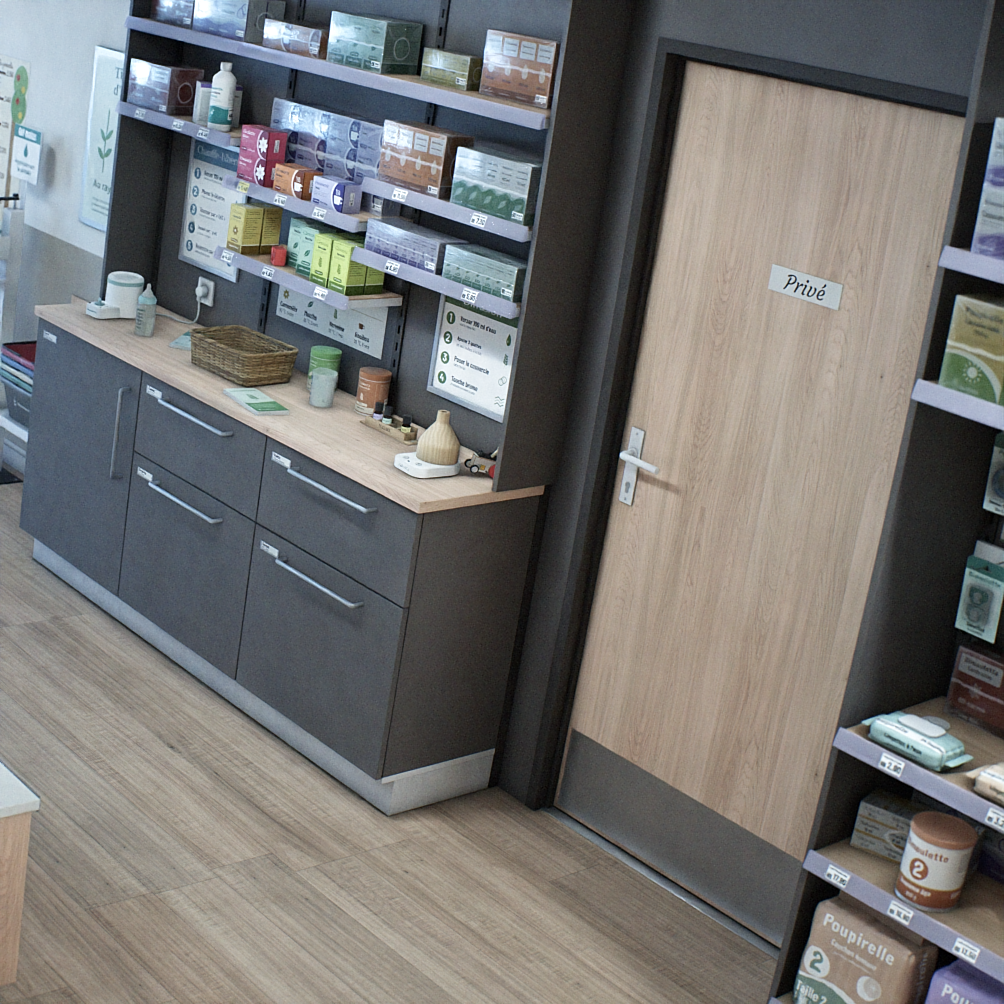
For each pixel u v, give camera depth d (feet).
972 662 11.547
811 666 13.293
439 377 16.159
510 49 14.956
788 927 11.730
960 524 11.553
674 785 14.432
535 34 15.033
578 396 14.934
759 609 13.687
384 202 16.308
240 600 16.413
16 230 21.874
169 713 16.629
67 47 21.431
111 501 18.166
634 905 14.081
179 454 17.132
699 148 14.018
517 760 15.661
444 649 14.974
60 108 21.616
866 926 11.282
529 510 15.137
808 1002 11.594
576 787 15.336
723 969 13.258
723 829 14.014
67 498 18.878
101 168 20.819
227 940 13.062
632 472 14.695
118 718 16.414
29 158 21.719
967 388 10.540
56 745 15.766
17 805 11.414
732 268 13.800
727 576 13.938
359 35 16.128
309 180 16.699
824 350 13.122
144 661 17.681
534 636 15.447
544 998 12.702
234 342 17.937
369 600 14.913
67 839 14.226
